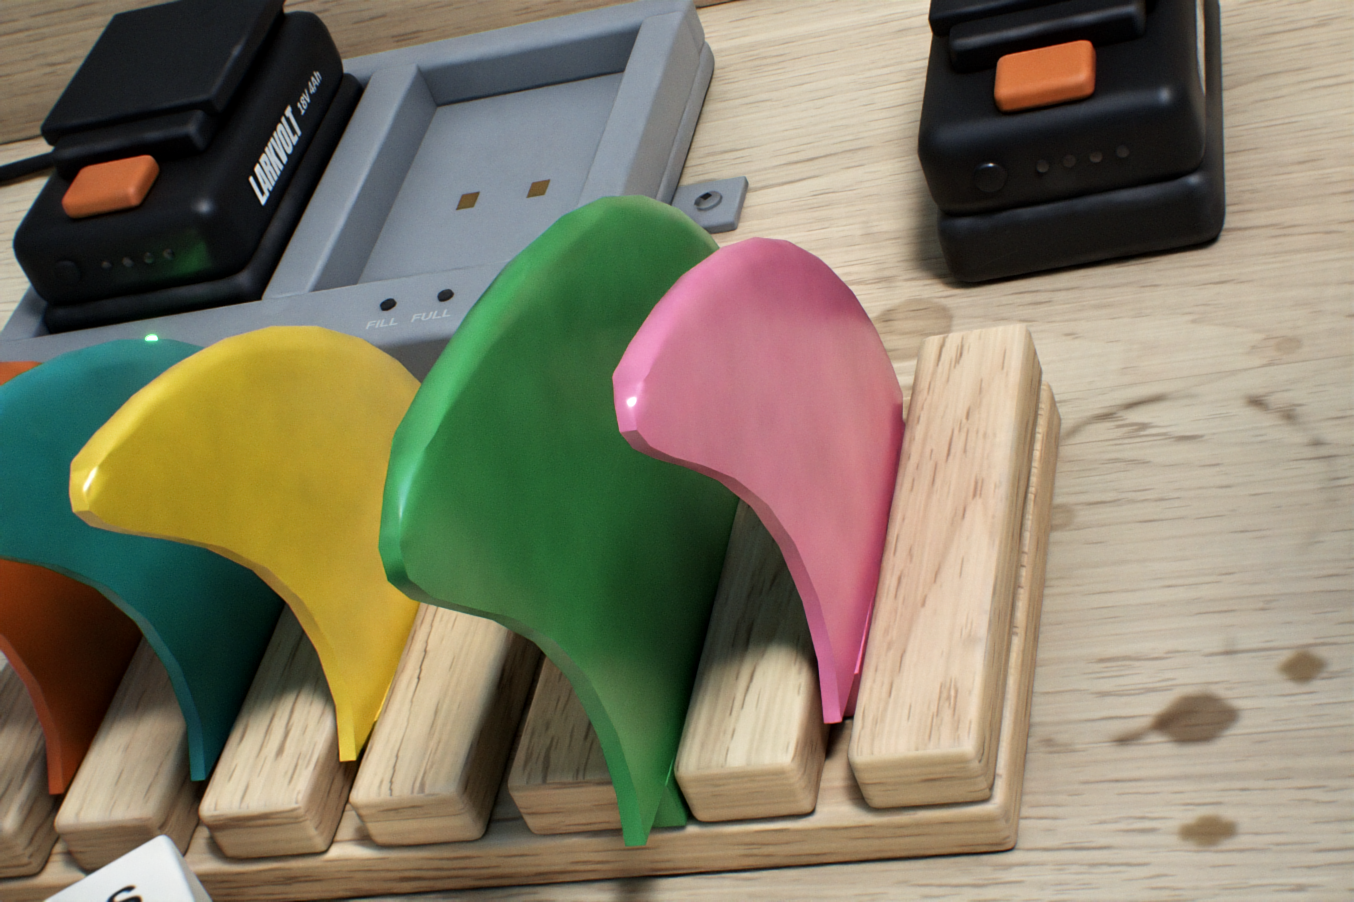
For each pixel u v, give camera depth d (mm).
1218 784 518
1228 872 500
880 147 749
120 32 797
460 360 460
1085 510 596
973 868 522
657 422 442
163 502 501
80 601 603
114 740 592
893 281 694
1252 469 588
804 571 516
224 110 757
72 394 542
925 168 658
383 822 552
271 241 751
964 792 511
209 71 754
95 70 781
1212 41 701
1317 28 723
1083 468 608
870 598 550
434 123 821
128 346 568
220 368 527
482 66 814
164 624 568
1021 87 642
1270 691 533
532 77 814
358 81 821
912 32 795
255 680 593
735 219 739
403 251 764
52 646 591
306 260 742
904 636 532
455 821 547
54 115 765
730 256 492
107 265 739
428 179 793
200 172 736
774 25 828
